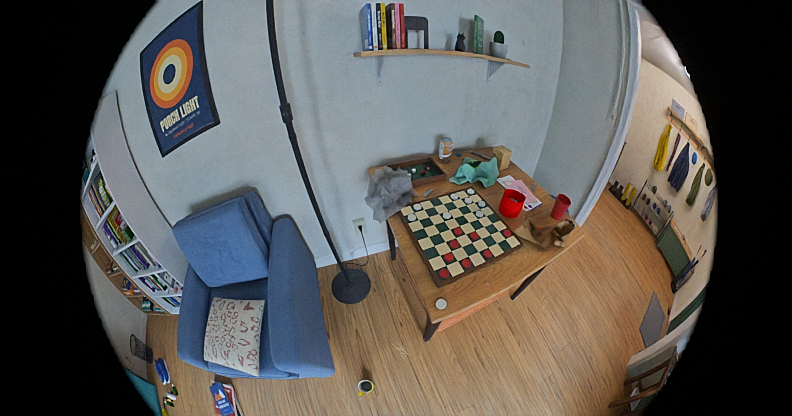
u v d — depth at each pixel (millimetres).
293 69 640
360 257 1531
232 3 296
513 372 840
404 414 732
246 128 714
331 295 1303
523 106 1104
